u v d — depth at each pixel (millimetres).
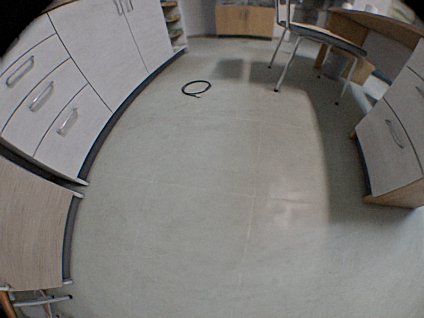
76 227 470
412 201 356
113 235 466
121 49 408
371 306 287
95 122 499
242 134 619
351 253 415
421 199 307
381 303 276
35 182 239
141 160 588
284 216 488
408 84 154
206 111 683
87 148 495
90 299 331
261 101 708
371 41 351
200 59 998
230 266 431
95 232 467
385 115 325
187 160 578
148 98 772
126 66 521
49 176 528
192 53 1102
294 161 566
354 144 603
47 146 272
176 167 568
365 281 354
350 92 820
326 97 752
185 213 501
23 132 141
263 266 427
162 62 807
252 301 379
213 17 1140
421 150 183
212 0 794
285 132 622
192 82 812
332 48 672
